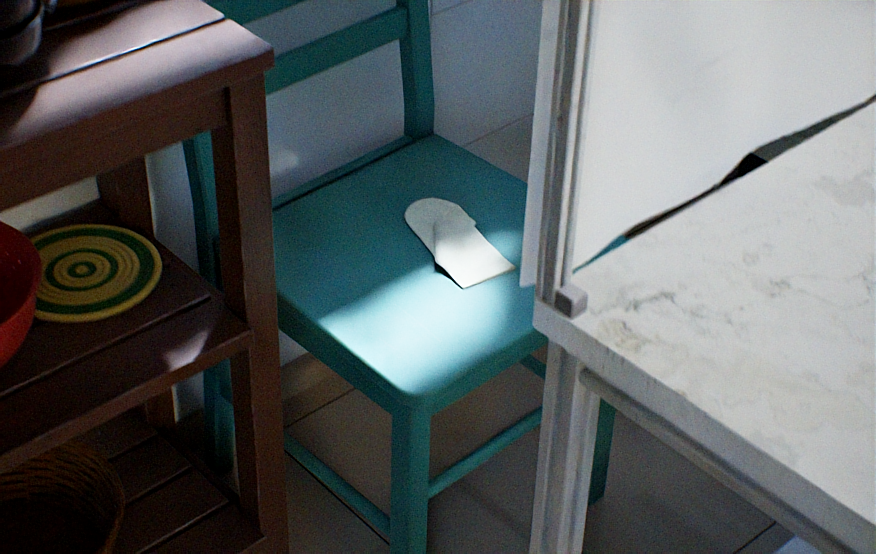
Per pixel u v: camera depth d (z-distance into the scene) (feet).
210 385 6.638
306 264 5.937
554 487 4.069
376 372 5.442
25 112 4.393
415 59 6.495
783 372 3.518
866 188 4.150
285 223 6.157
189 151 5.858
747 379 3.494
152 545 5.999
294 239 6.069
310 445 7.210
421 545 5.960
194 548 5.982
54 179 4.524
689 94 3.830
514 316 5.709
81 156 4.551
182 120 4.756
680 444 3.573
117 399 5.052
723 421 3.376
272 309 5.455
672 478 7.094
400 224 6.174
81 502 6.084
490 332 5.628
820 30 4.181
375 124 6.957
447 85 7.180
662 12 3.583
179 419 7.025
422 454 5.631
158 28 4.828
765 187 4.143
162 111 4.681
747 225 3.995
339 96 6.697
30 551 5.942
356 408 7.427
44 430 4.916
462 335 5.610
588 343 3.632
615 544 6.751
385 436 7.271
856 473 3.258
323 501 6.915
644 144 3.819
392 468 5.712
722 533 6.825
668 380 3.483
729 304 3.719
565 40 3.258
